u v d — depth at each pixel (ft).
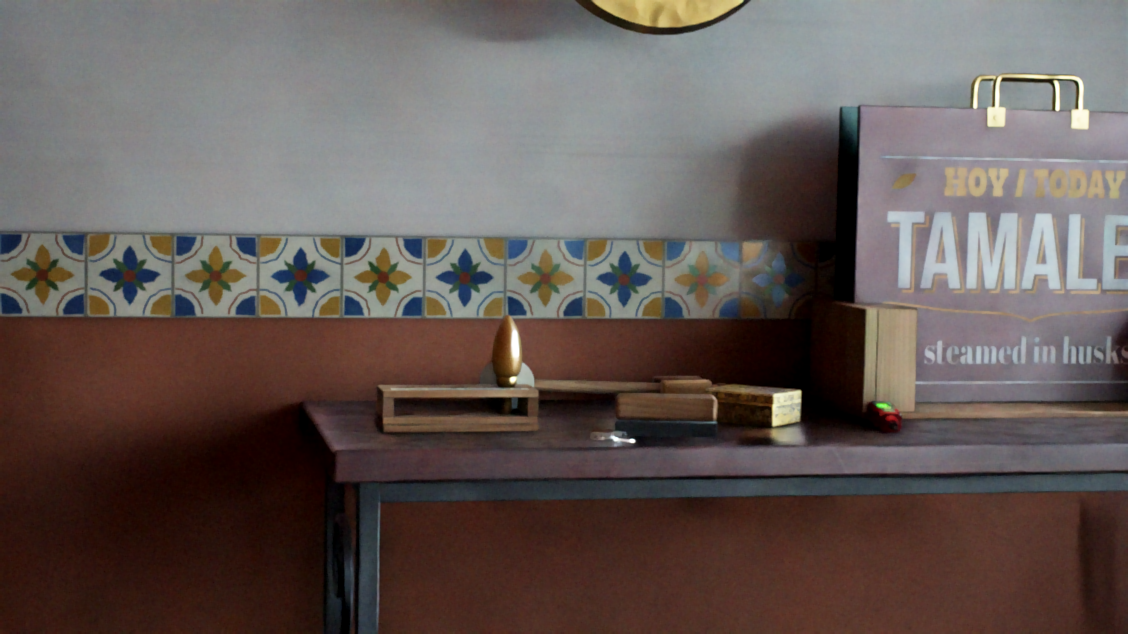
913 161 8.129
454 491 6.950
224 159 7.986
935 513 8.723
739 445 7.052
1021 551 8.820
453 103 8.154
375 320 8.159
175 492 8.050
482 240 8.210
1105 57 8.717
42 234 7.853
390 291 8.150
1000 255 8.238
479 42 8.156
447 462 6.830
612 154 8.306
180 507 8.058
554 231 8.282
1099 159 8.293
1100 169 8.298
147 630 8.071
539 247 8.261
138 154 7.916
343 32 8.042
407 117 8.121
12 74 7.795
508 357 7.325
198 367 8.029
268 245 8.035
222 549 8.106
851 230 8.323
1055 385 8.334
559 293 8.293
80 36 7.836
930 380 8.219
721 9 7.904
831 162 8.502
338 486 8.014
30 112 7.820
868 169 8.092
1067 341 8.329
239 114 7.984
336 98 8.057
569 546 8.400
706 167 8.392
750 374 8.502
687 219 8.393
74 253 7.884
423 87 8.124
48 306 7.880
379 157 8.111
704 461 7.016
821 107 8.473
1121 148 8.309
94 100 7.866
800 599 8.628
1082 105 8.713
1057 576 8.865
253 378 8.077
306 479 8.153
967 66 8.592
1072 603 8.890
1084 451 7.308
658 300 8.382
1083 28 8.686
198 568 8.092
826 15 8.446
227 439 8.075
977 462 7.226
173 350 8.003
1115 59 8.728
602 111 8.283
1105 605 8.924
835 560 8.647
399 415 7.273
